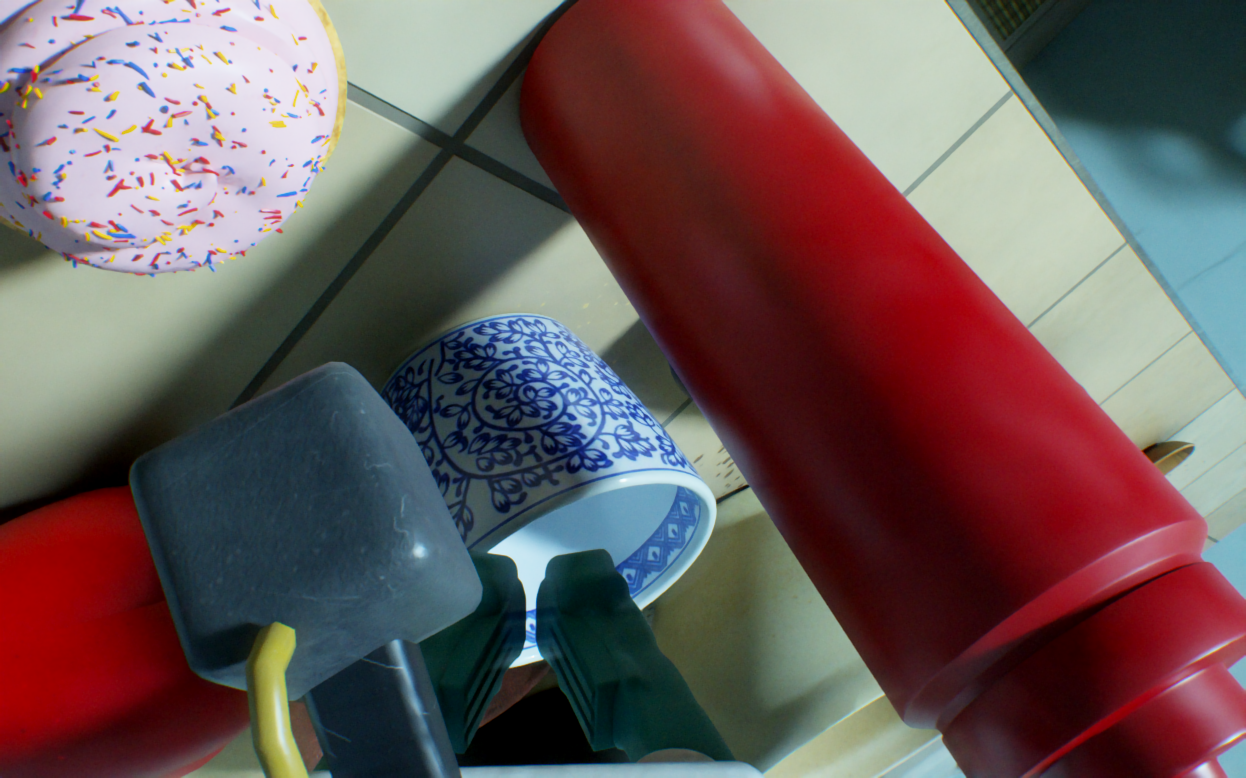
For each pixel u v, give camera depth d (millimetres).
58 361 230
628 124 201
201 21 142
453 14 211
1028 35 1493
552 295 290
